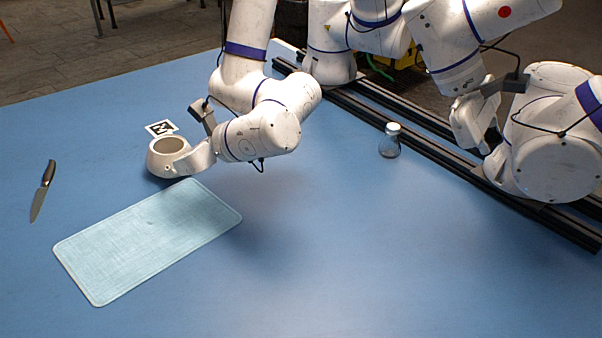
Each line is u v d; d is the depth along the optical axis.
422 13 0.821
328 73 1.532
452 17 0.813
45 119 1.432
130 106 1.507
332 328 0.865
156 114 1.470
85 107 1.495
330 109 1.519
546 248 1.040
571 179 0.862
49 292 0.916
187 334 0.848
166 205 1.124
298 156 1.304
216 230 1.060
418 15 0.827
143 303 0.900
